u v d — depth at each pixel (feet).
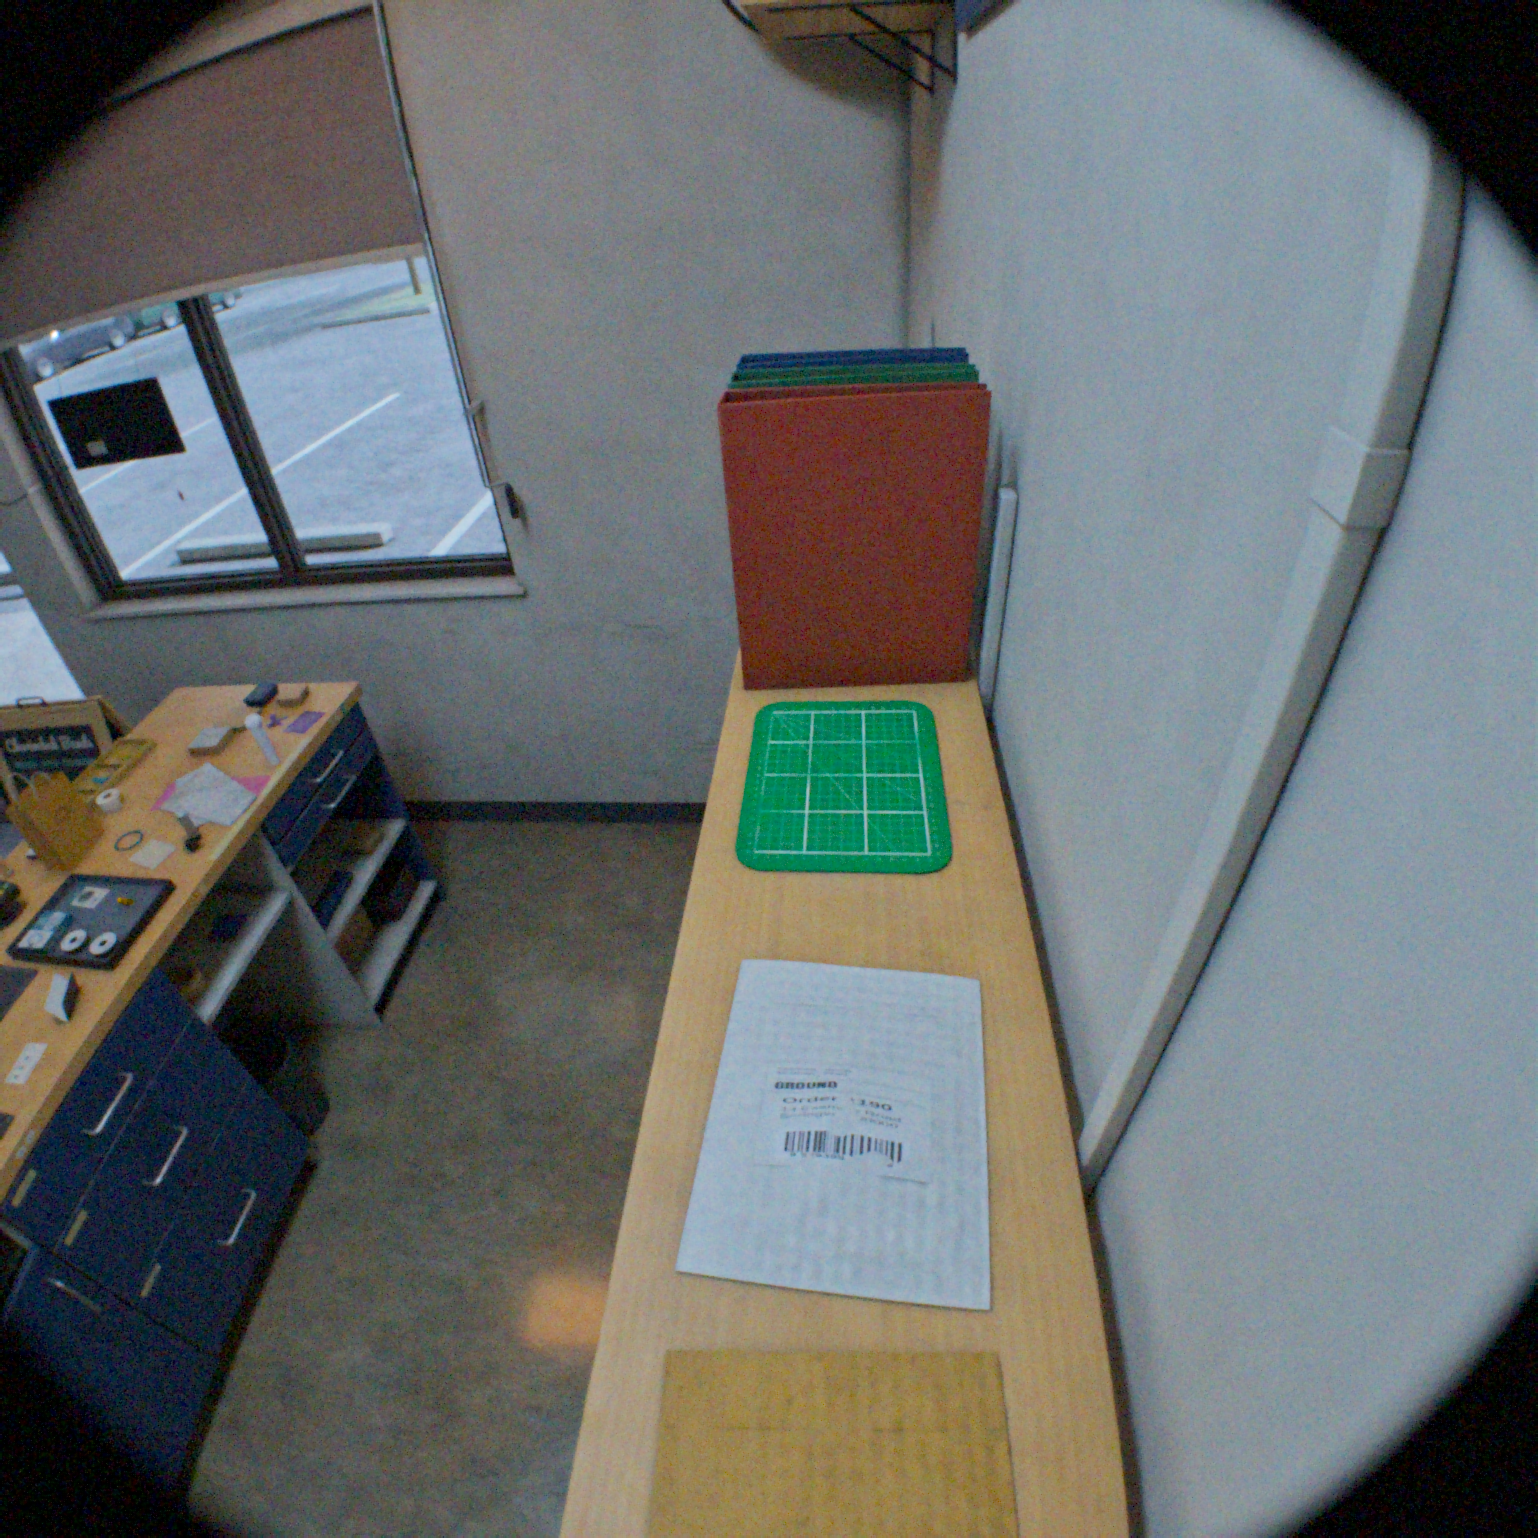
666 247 6.144
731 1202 1.446
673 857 9.650
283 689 7.354
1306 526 0.813
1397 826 0.669
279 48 5.378
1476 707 0.567
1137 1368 1.217
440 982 8.439
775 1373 1.222
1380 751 0.695
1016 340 2.268
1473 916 0.567
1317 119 0.687
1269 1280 0.838
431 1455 5.087
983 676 2.688
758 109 5.474
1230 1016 0.994
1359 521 0.670
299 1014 7.985
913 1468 1.093
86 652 9.272
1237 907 0.986
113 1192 4.593
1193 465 1.101
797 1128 1.516
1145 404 1.277
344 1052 7.817
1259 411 0.900
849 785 2.353
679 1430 1.167
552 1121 7.134
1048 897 1.978
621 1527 1.072
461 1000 8.241
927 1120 1.524
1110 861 1.503
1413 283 0.547
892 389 2.260
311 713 7.155
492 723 9.398
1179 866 1.176
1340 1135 0.731
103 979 4.851
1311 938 0.810
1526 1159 0.479
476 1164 6.848
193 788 6.357
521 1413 5.310
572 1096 7.317
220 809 6.114
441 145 5.747
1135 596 1.362
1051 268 1.828
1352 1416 0.628
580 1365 5.559
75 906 5.380
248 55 5.396
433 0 5.069
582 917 9.014
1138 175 1.219
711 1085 1.658
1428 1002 0.616
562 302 6.468
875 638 2.652
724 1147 1.530
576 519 7.699
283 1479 4.895
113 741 8.731
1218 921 1.014
